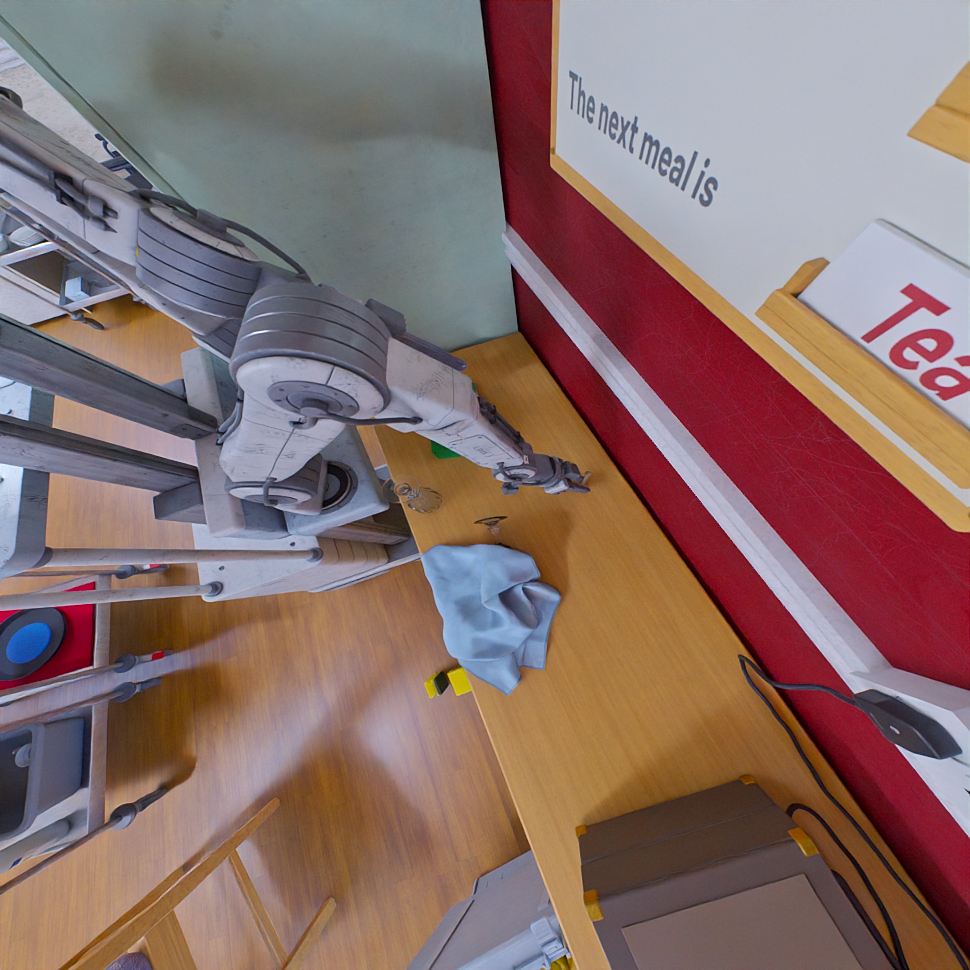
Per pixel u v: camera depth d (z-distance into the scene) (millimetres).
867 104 147
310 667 1349
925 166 141
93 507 1783
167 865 1158
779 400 280
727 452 372
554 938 615
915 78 132
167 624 1488
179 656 1428
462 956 674
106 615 1337
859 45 141
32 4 295
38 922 1141
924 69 130
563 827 490
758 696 521
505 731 542
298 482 442
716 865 372
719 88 195
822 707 449
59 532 1748
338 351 188
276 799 1184
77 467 408
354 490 557
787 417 281
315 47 361
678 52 205
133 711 1365
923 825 378
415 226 563
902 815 404
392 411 259
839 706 413
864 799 466
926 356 164
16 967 1103
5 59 1670
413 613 1381
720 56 187
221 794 1219
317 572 967
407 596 1410
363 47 370
